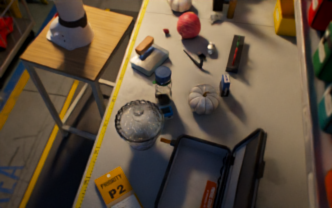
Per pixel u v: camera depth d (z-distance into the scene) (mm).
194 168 961
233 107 1102
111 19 1592
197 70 1198
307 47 698
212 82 1165
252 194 708
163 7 1405
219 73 1189
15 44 2306
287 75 1182
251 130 1050
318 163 543
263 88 1148
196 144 979
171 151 1008
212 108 1046
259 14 1375
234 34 1269
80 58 1444
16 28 2401
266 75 1182
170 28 1328
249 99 1121
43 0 2773
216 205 850
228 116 1081
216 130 1051
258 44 1273
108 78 2329
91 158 996
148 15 1375
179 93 1137
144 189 939
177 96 1130
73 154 1985
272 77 1177
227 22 1347
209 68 1203
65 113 2158
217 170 956
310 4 780
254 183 723
